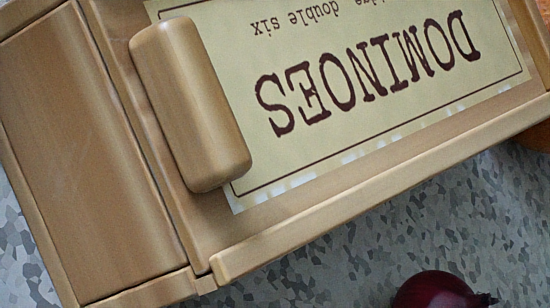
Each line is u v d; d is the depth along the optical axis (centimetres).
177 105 23.9
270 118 26.8
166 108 24.1
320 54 28.7
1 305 25.8
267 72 27.2
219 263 24.0
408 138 30.2
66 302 26.7
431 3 32.7
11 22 25.6
